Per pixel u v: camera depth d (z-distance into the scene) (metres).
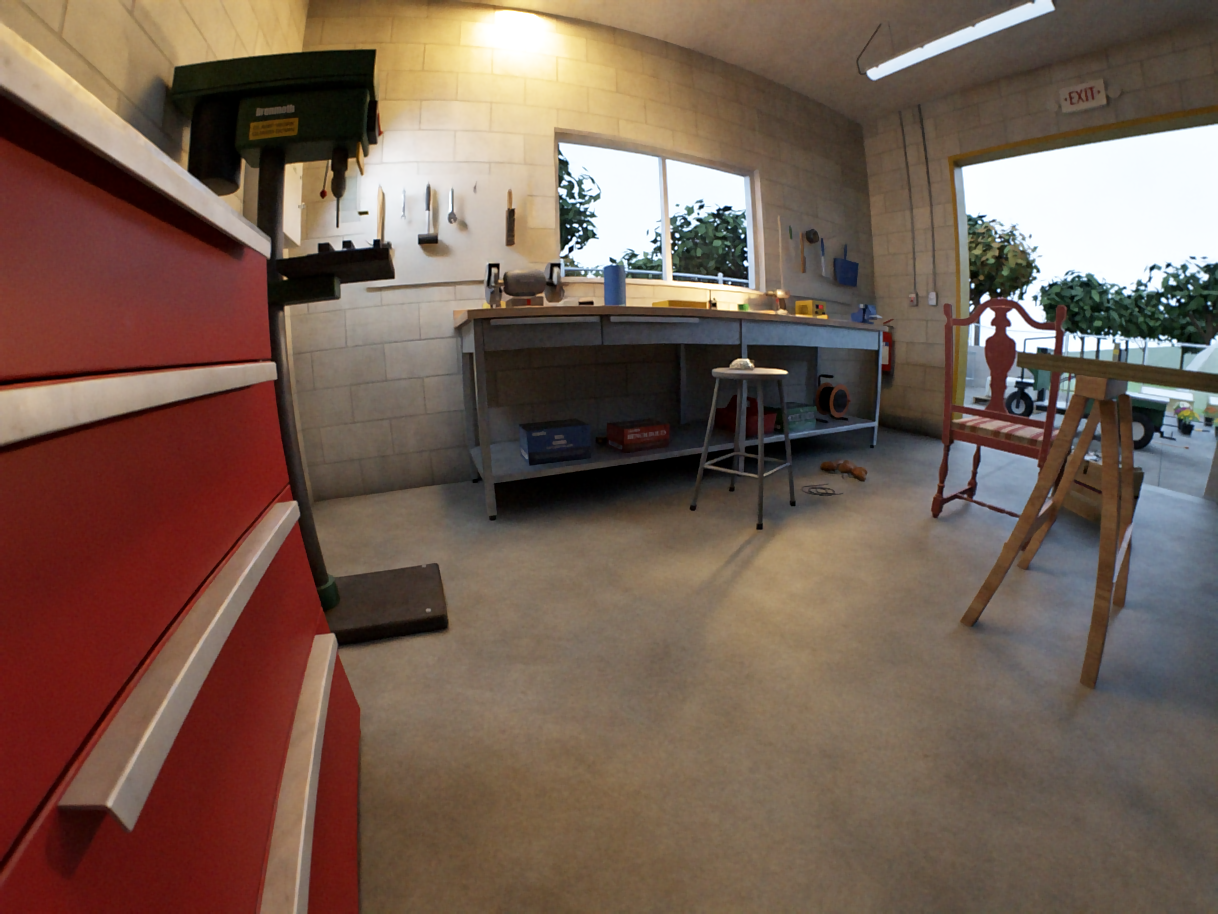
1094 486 1.367
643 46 2.255
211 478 0.348
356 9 1.559
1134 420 2.459
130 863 0.111
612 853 0.521
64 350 0.151
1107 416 0.588
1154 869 0.228
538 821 0.580
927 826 0.462
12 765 0.074
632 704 0.862
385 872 0.454
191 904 0.135
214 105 0.667
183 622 0.250
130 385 0.190
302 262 0.822
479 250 2.220
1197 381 0.407
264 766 0.305
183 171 0.257
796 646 1.001
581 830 0.564
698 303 2.167
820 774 0.622
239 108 0.699
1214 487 1.285
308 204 1.803
